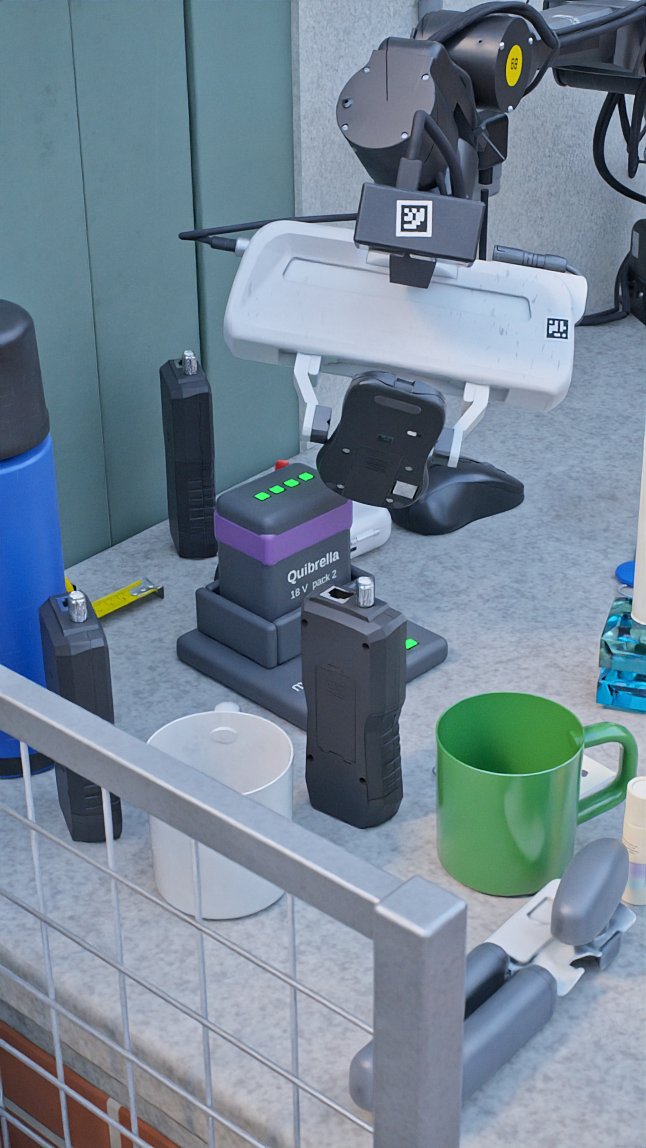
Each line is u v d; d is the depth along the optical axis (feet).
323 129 4.327
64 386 3.993
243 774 3.202
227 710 3.202
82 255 3.910
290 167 4.317
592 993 2.915
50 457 3.222
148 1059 2.844
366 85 3.391
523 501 4.387
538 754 3.231
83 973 2.969
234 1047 2.821
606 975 2.951
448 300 3.483
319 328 3.451
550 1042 2.822
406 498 3.509
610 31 3.926
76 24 3.715
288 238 3.476
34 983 3.001
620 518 4.306
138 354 4.153
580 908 2.826
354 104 3.387
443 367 3.440
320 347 3.444
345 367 3.536
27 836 3.283
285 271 3.490
